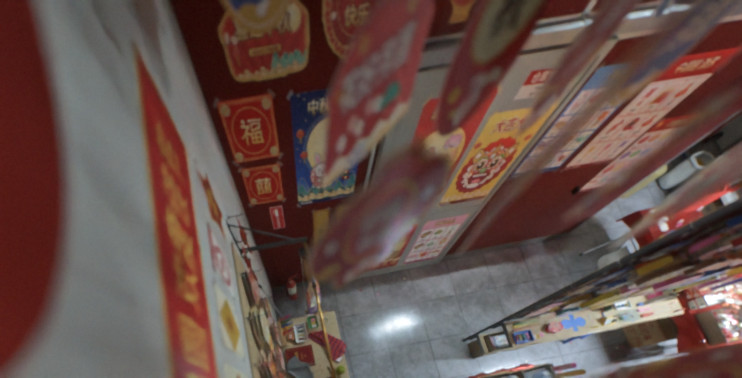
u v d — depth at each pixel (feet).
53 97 0.772
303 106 4.832
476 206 8.295
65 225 0.744
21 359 0.539
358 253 1.662
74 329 0.991
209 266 2.891
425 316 11.127
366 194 1.166
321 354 7.951
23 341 0.553
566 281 11.376
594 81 5.435
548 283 11.365
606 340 10.887
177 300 1.903
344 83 1.612
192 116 3.488
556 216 10.098
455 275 11.461
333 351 7.916
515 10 1.647
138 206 1.638
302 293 11.353
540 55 4.638
